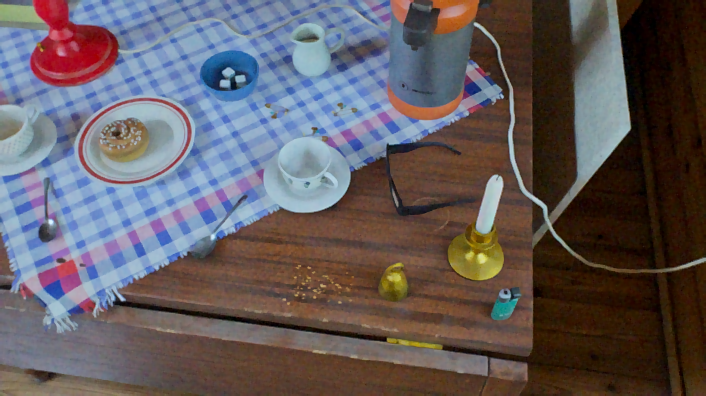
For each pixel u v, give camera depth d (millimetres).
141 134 1059
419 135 1096
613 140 1026
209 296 934
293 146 1022
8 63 1213
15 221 1012
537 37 1566
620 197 1912
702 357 1469
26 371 1566
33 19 1255
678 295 1639
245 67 1165
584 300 1727
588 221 1867
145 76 1188
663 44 1960
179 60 1210
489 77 1173
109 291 943
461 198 1024
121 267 963
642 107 2052
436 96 1065
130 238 991
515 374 897
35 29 1263
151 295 937
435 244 977
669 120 1851
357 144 1089
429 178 1047
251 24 1264
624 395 1582
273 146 1089
